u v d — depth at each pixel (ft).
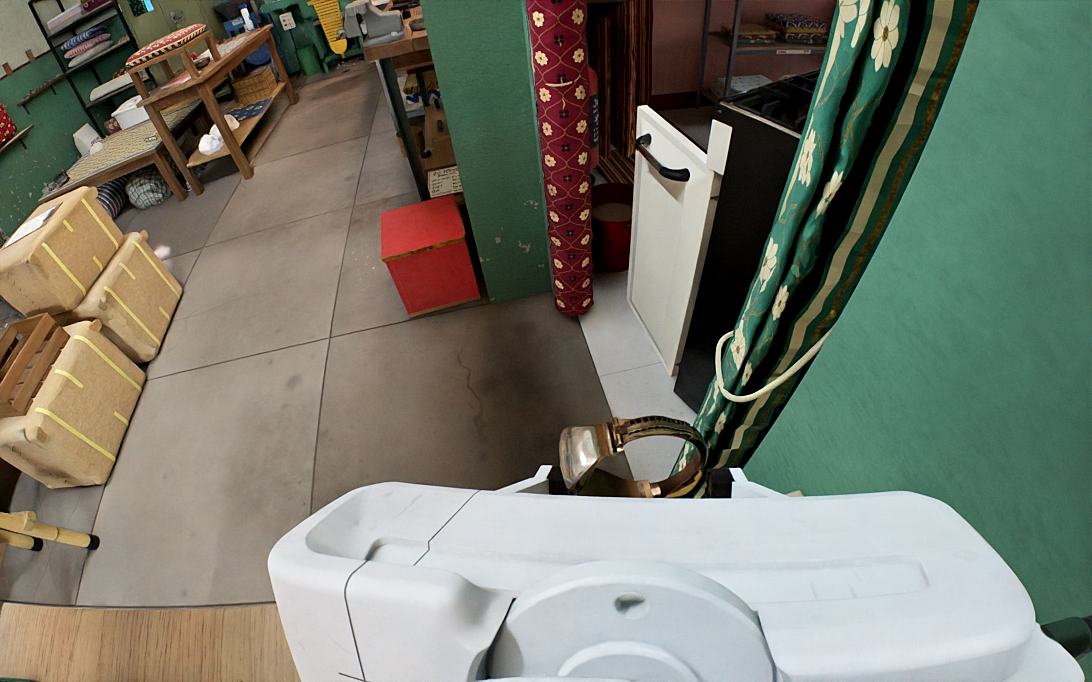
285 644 0.770
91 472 3.781
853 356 0.692
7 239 4.014
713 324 3.223
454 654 0.258
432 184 5.794
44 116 9.616
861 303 0.650
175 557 3.480
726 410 1.274
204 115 9.366
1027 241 0.352
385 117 9.715
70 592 3.148
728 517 0.395
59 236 3.843
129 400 4.564
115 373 4.397
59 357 3.714
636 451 3.957
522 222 4.565
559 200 3.806
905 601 0.239
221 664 0.733
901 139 0.595
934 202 0.469
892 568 0.288
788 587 0.294
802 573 0.307
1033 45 0.278
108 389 4.234
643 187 3.485
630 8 4.369
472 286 5.179
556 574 0.285
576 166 3.560
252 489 3.954
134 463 4.191
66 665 0.679
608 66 4.867
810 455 0.867
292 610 0.290
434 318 5.268
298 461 4.140
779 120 2.252
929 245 0.494
